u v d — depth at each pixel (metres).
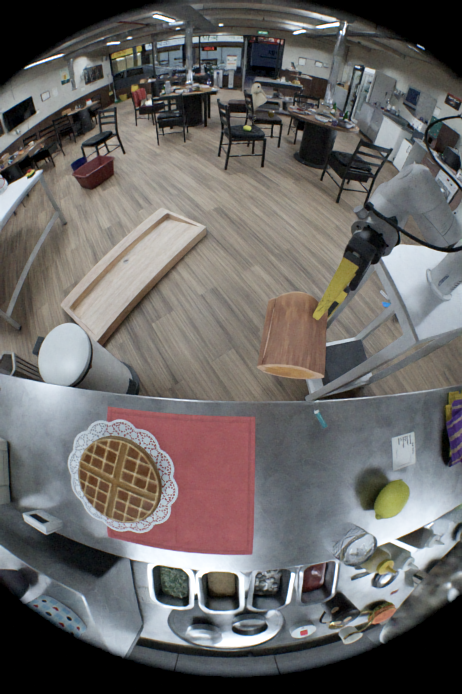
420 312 0.542
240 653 0.541
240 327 1.636
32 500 0.336
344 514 0.380
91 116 3.231
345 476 0.416
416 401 0.478
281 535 0.365
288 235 1.991
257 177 2.354
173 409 0.462
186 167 2.419
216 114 3.410
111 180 2.347
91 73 2.808
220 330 1.622
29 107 1.729
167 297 1.704
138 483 0.365
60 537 0.358
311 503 0.394
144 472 0.375
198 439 0.441
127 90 4.564
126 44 2.571
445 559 0.067
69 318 1.612
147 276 1.664
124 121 3.479
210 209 2.089
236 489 0.405
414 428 0.452
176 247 1.776
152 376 1.483
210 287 1.747
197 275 1.785
